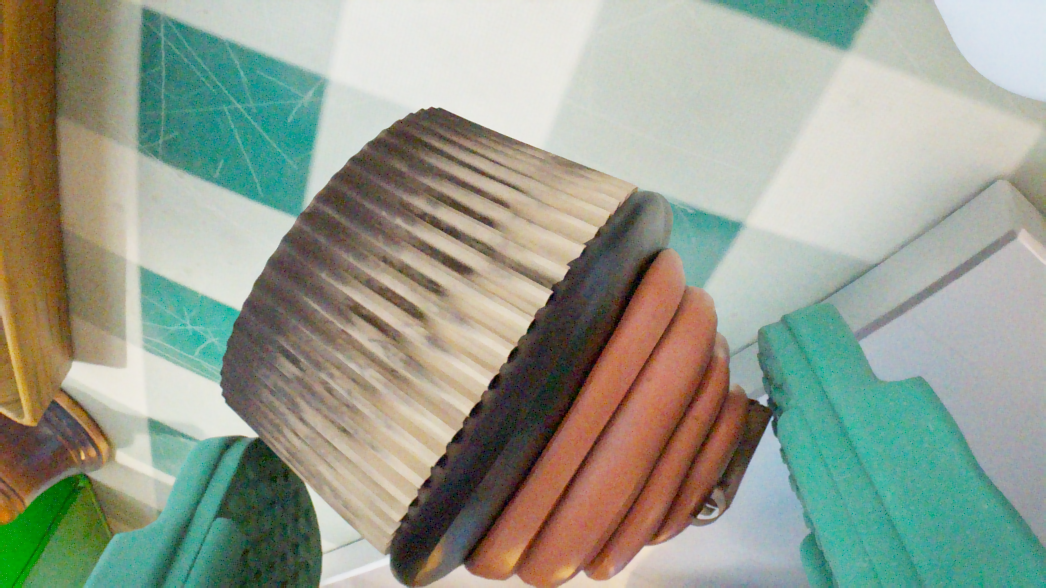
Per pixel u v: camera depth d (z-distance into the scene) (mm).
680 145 171
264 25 179
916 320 158
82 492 318
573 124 174
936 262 157
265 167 199
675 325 101
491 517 88
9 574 272
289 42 179
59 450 280
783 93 161
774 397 104
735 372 188
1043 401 163
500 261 97
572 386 89
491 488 83
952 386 165
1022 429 169
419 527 85
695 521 97
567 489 89
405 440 88
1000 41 99
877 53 153
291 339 96
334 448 94
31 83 186
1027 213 152
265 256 214
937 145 159
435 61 174
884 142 161
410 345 92
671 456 93
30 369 227
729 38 158
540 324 90
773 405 109
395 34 173
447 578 253
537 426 85
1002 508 62
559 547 89
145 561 84
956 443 73
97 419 289
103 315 249
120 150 208
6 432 268
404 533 88
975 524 61
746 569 217
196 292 229
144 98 197
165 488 307
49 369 243
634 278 102
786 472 189
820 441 82
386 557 257
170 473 297
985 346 158
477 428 85
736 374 187
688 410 97
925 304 155
